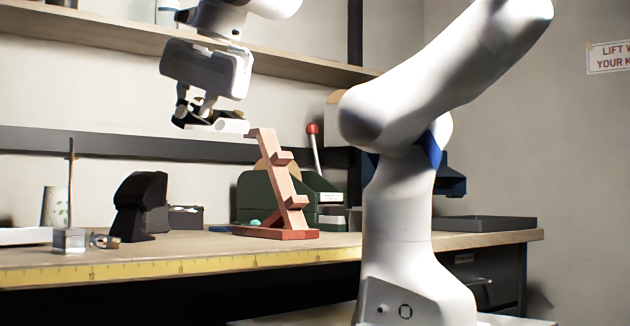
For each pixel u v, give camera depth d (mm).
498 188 2492
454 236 1544
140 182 1288
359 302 979
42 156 1626
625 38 2142
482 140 2555
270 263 1140
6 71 1565
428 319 917
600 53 2206
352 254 1288
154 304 1841
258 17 2142
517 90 2448
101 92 1747
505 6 875
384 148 964
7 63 1567
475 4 916
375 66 2551
